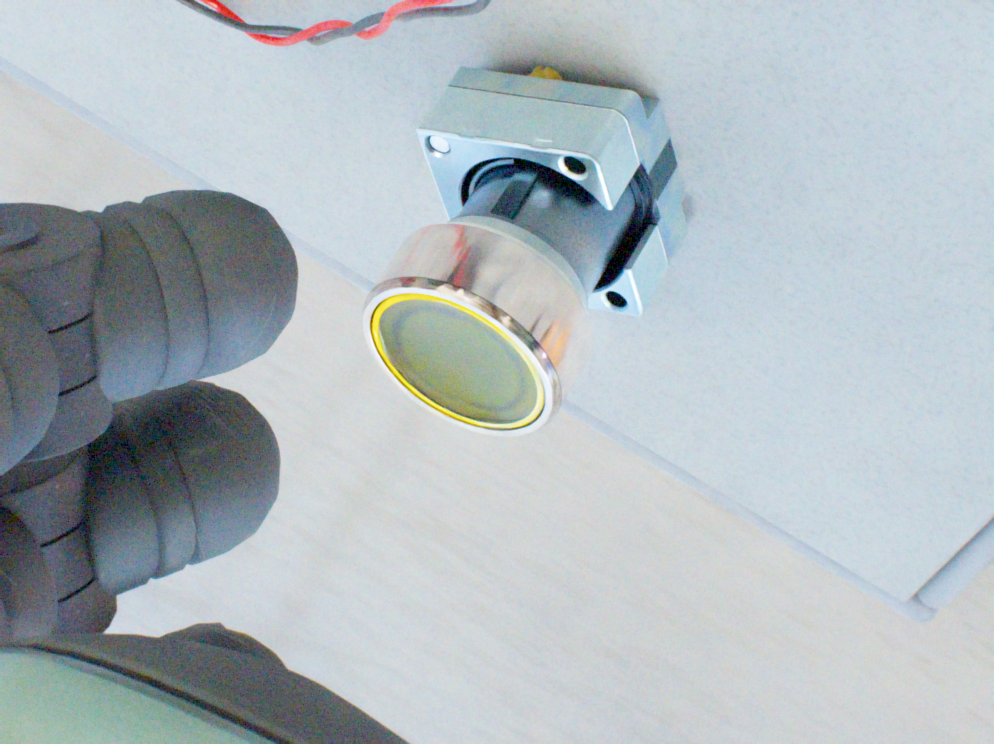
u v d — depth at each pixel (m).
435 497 0.560
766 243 0.323
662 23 0.302
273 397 0.563
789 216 0.317
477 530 0.558
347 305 0.581
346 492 0.555
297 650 0.532
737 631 0.560
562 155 0.303
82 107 0.382
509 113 0.310
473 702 0.536
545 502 0.566
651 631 0.555
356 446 0.562
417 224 0.359
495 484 0.565
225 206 0.219
